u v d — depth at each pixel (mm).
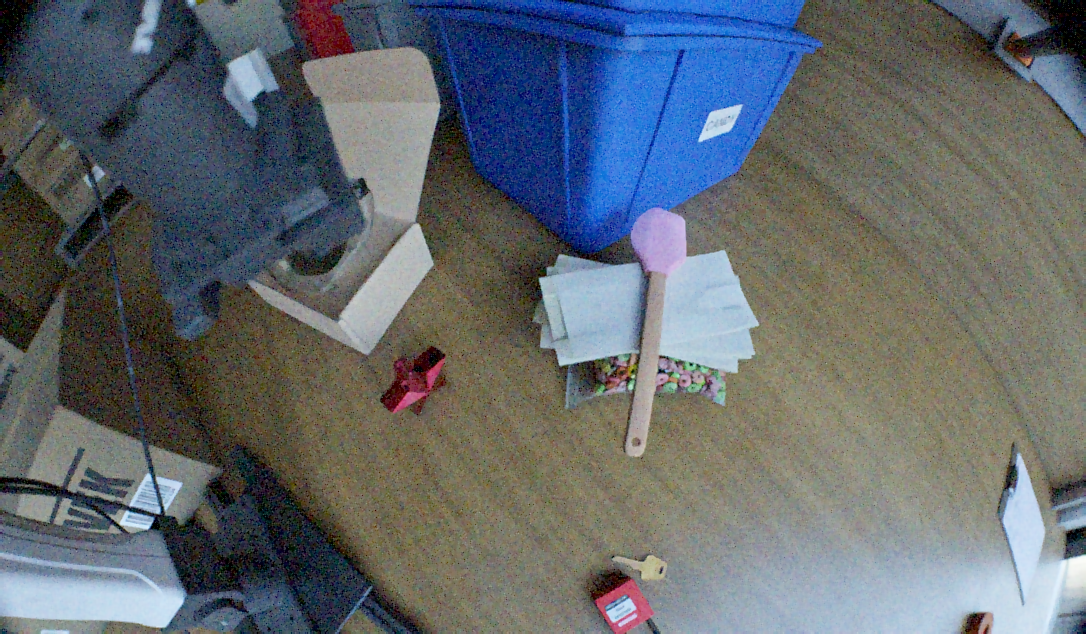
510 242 497
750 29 228
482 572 299
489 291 456
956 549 235
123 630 178
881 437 341
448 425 372
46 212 511
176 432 284
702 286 355
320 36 939
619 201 403
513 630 271
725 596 275
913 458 319
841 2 292
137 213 698
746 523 311
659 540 311
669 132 339
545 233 505
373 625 266
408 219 408
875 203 516
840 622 235
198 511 304
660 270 345
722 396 352
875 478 316
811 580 269
